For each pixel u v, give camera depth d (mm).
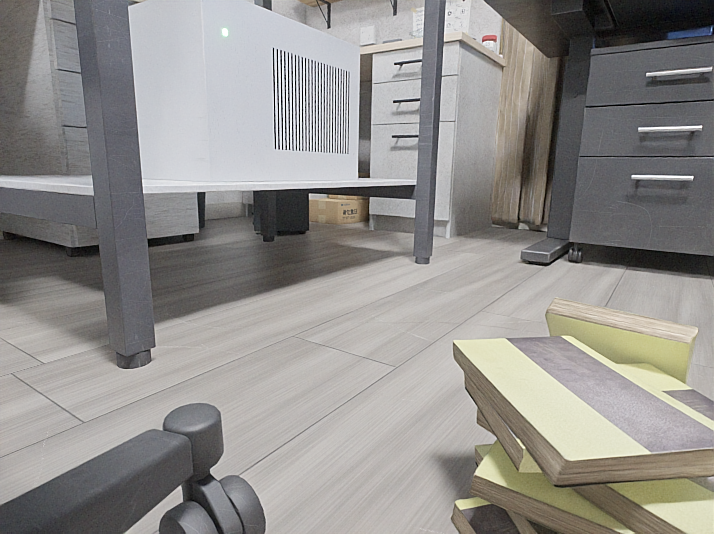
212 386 545
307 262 1273
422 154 1216
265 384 553
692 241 1135
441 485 381
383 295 954
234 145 796
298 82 903
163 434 270
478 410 343
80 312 807
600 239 1252
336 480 385
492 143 2028
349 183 987
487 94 1898
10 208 708
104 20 500
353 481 384
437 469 402
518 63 1940
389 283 1055
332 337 711
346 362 620
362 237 1759
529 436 258
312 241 1640
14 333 702
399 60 1753
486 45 1892
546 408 274
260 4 1447
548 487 280
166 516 282
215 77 745
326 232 1878
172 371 583
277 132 876
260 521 299
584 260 1381
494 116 2002
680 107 1105
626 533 246
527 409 273
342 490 373
